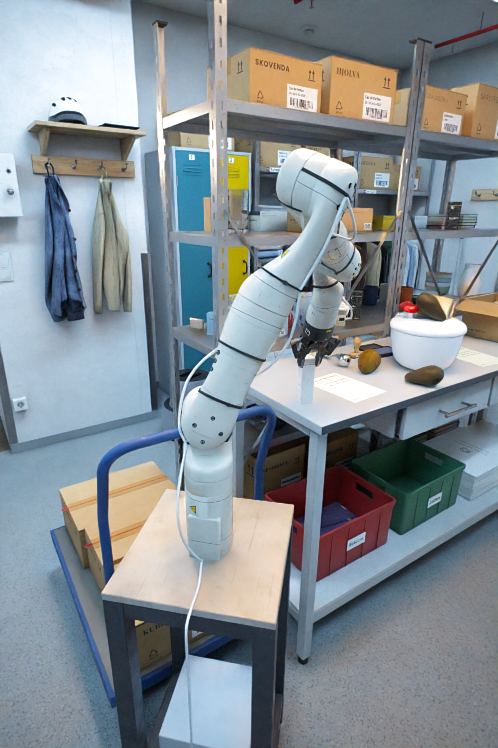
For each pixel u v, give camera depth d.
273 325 0.709
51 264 2.432
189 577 0.819
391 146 2.171
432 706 1.359
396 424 1.440
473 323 1.953
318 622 1.635
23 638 1.565
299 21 3.200
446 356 1.471
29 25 2.204
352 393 1.344
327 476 1.855
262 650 0.754
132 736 0.905
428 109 1.802
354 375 1.494
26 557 1.931
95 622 1.409
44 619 1.639
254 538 0.918
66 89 2.365
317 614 1.444
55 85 2.333
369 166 3.776
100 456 2.730
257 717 0.813
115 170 2.593
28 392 2.704
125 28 2.432
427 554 1.965
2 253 2.413
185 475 0.829
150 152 3.094
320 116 1.470
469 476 1.958
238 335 0.710
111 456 0.914
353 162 3.745
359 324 1.923
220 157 1.320
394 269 1.881
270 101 1.429
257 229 1.773
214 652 1.521
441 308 1.450
